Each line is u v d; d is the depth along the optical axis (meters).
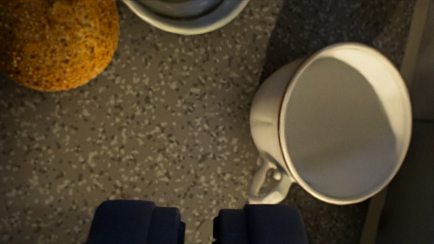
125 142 0.388
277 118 0.356
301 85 0.427
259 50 0.424
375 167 0.397
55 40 0.331
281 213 0.083
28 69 0.335
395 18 0.472
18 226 0.364
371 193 0.381
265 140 0.379
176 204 0.405
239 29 0.417
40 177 0.368
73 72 0.343
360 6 0.458
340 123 0.430
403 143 0.392
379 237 0.463
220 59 0.413
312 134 0.434
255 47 0.423
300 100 0.429
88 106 0.378
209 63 0.409
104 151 0.383
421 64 0.469
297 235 0.079
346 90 0.421
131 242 0.075
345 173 0.405
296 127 0.430
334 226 0.458
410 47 0.476
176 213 0.084
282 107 0.353
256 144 0.401
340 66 0.405
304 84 0.427
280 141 0.354
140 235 0.077
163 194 0.401
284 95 0.354
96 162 0.381
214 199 0.416
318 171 0.415
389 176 0.387
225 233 0.079
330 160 0.422
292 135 0.428
